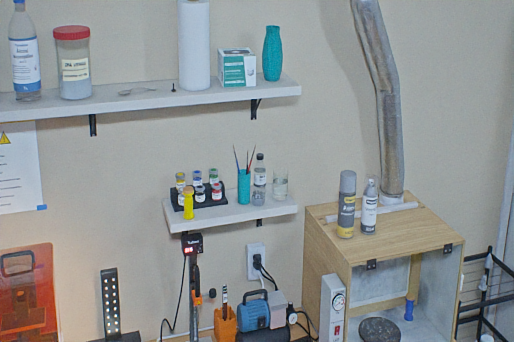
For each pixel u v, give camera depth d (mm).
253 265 2380
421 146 2569
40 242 2095
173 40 2068
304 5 2204
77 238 2139
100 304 2240
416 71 2456
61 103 1829
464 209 2755
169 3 2029
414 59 2437
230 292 2428
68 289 2179
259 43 2182
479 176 2732
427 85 2494
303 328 2433
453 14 2445
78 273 2176
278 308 2224
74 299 2198
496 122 2681
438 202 2688
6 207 2020
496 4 2507
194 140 2195
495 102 2648
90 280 2200
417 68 2454
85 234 2145
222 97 1976
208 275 2371
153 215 2218
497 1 2504
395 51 2395
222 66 2016
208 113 2186
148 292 2297
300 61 2260
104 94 1921
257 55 2192
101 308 2246
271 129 2294
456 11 2446
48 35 1921
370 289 2494
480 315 2960
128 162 2129
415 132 2538
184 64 1966
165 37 2055
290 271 2505
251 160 2171
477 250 2855
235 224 2351
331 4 2241
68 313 2205
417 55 2437
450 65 2508
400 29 2376
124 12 1985
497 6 2511
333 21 2263
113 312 2166
